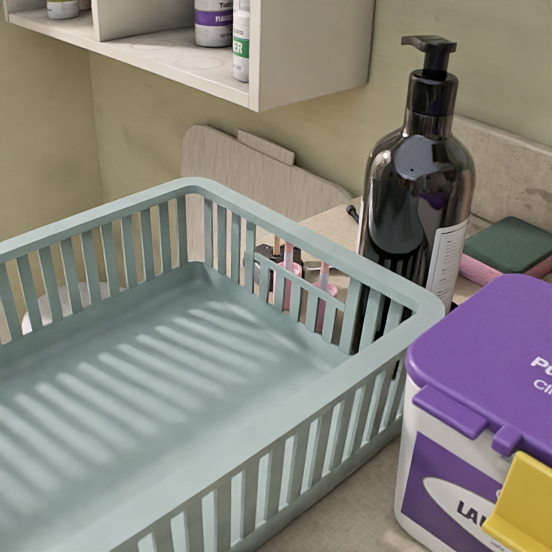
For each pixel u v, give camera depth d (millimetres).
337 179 871
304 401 316
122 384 462
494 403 280
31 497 374
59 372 470
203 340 508
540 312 339
